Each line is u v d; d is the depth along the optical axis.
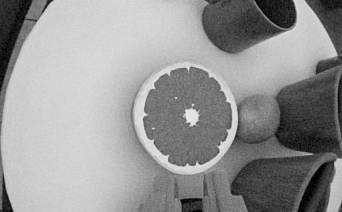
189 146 0.225
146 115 0.211
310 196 0.223
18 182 0.194
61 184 0.213
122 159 0.241
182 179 0.265
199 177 0.274
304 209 0.221
